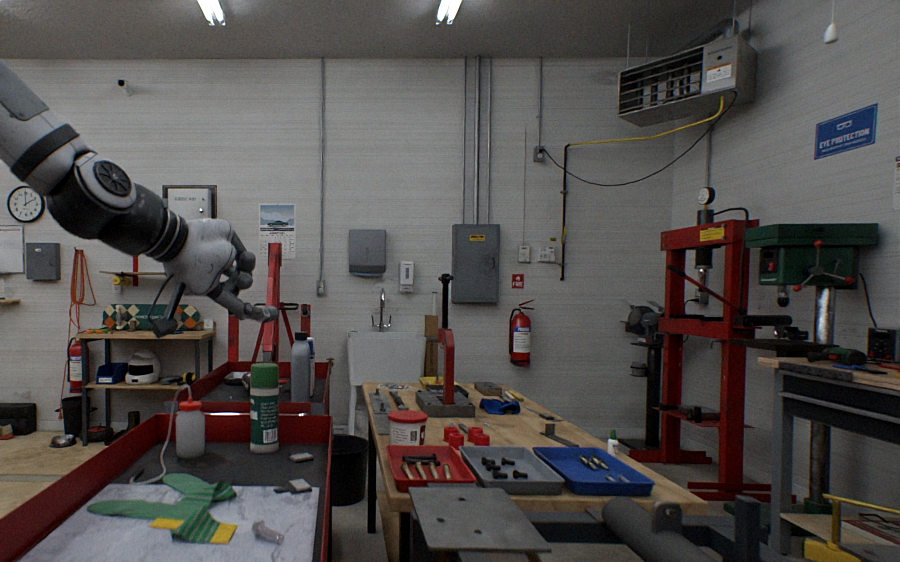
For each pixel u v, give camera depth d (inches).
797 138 122.99
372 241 164.55
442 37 153.13
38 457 146.50
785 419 95.34
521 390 170.48
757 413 133.38
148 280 171.69
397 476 51.32
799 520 92.91
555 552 95.68
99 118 170.02
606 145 166.95
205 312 171.69
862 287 108.00
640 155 166.85
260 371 46.37
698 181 155.26
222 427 50.31
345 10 138.65
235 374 85.45
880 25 106.04
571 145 167.18
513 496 46.77
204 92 168.99
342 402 171.86
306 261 170.37
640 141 166.68
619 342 169.23
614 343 169.27
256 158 169.44
